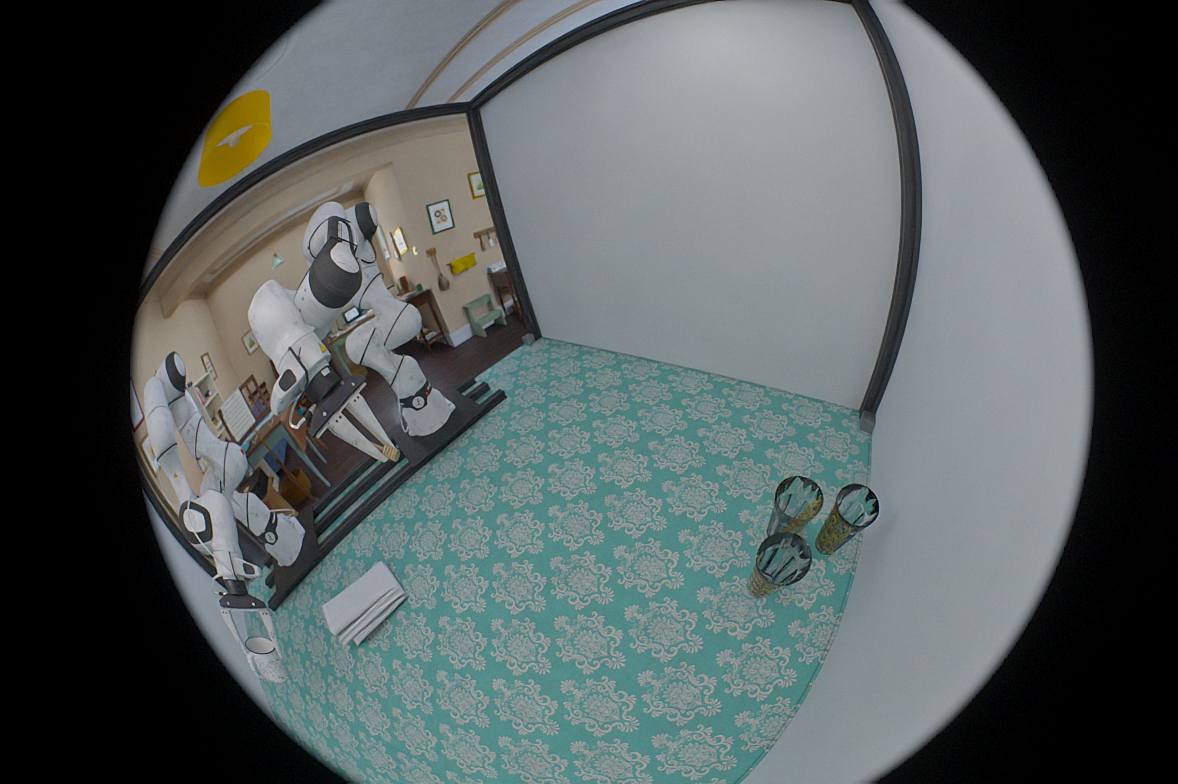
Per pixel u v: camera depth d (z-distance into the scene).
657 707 0.251
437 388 2.649
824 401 0.686
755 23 0.221
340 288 0.303
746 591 0.384
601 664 0.326
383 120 0.488
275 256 1.736
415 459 0.738
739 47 0.291
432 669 0.299
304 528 0.523
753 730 0.175
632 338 1.000
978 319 0.146
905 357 0.409
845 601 0.302
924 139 0.165
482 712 0.240
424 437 0.815
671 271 0.767
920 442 0.277
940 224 0.213
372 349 0.647
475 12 0.557
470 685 0.284
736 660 0.290
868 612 0.213
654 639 0.352
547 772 0.145
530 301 1.213
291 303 0.253
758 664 0.273
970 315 0.164
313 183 1.417
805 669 0.235
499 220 0.984
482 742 0.184
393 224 2.786
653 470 0.640
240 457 0.325
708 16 0.253
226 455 0.275
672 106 0.475
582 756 0.179
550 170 0.769
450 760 0.127
